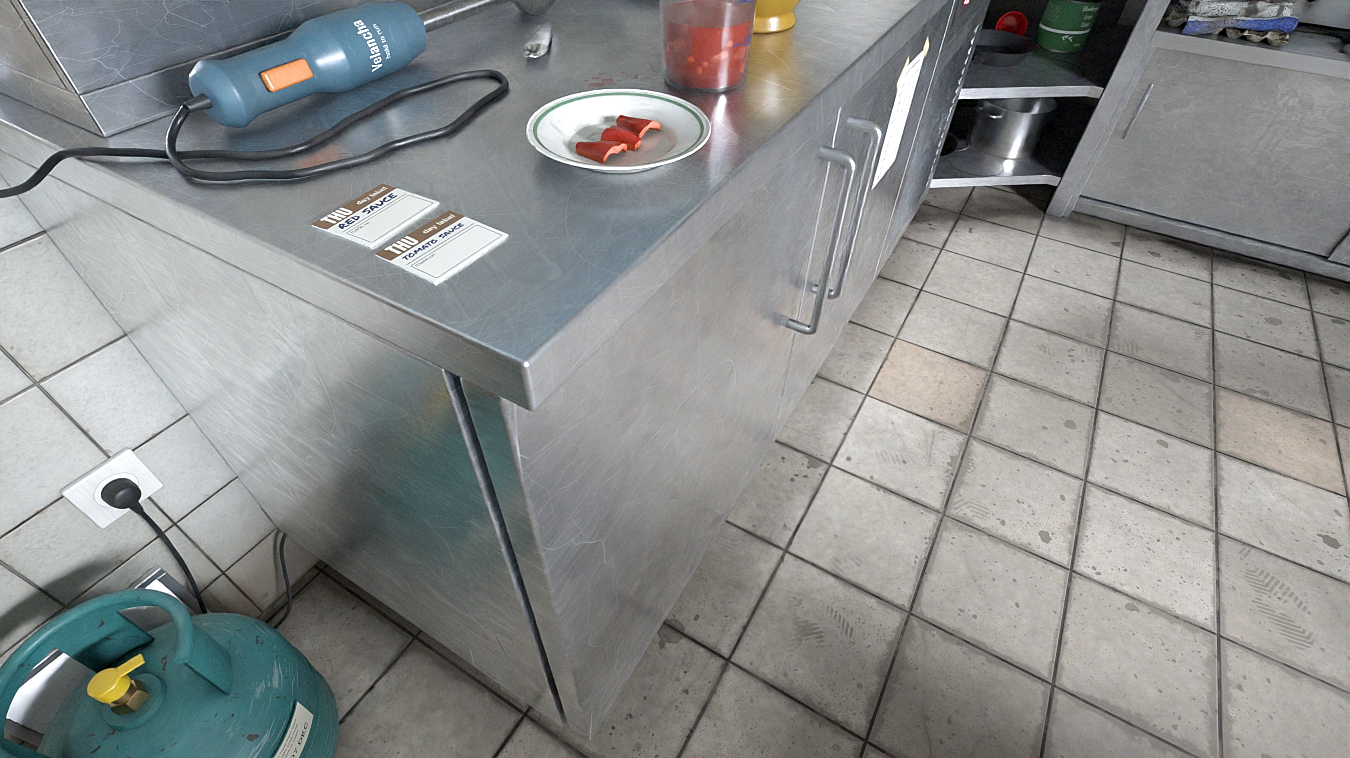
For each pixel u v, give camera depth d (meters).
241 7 0.582
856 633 1.162
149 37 0.533
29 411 0.748
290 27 0.625
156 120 0.558
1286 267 2.004
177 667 0.819
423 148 0.529
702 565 1.252
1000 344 1.726
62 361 0.758
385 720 1.047
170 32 0.544
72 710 0.792
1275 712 1.078
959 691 1.094
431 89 0.616
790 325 0.990
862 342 1.722
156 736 0.764
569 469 0.517
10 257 0.683
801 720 1.057
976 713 1.069
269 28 0.609
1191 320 1.811
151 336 0.741
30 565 0.809
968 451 1.464
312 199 0.469
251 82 0.523
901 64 1.014
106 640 0.816
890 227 1.576
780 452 1.453
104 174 0.499
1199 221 2.047
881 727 1.052
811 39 0.737
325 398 0.557
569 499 0.538
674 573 0.961
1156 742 1.043
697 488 0.893
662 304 0.555
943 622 1.179
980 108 2.183
